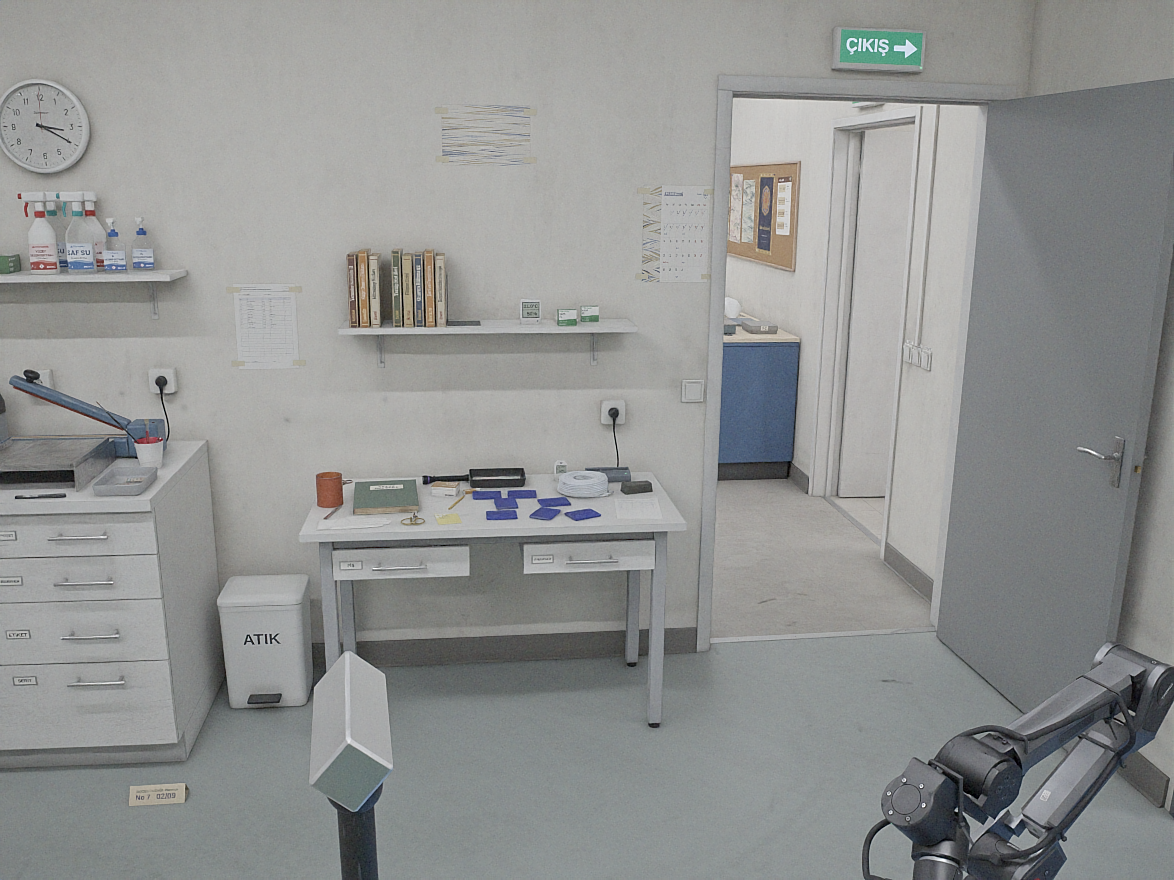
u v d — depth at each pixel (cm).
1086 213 310.2
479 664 386.9
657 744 332.3
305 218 343.1
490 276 355.7
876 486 599.7
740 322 672.1
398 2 330.4
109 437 330.4
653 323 367.1
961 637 392.8
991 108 360.4
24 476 309.1
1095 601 311.3
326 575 314.7
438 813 293.8
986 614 374.4
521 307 344.3
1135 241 288.6
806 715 351.3
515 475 367.9
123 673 301.6
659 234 359.5
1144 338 286.4
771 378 619.7
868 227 562.2
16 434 347.9
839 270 571.0
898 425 481.5
